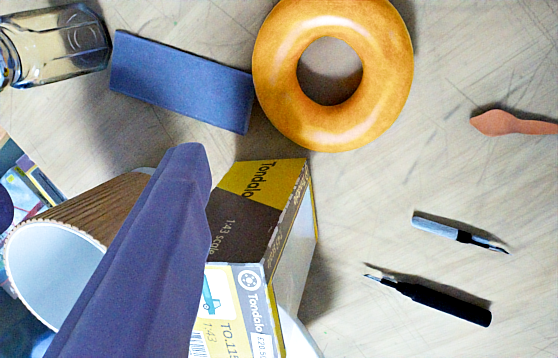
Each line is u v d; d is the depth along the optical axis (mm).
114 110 324
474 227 295
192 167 112
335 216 318
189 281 77
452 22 241
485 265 306
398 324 350
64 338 54
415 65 256
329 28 231
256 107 294
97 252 332
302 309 369
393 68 230
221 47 281
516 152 265
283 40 236
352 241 325
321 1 223
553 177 266
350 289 346
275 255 211
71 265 311
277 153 306
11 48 227
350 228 320
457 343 344
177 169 107
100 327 54
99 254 333
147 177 319
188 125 314
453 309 314
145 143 331
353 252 329
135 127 326
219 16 272
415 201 297
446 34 245
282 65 245
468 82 253
